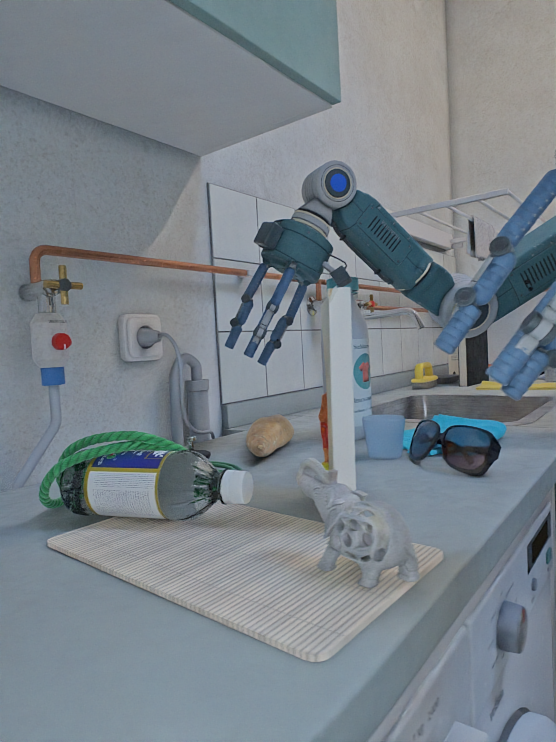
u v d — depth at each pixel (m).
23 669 0.282
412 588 0.348
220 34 0.642
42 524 0.525
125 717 0.240
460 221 2.225
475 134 2.160
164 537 0.458
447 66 2.207
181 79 0.739
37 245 0.771
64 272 0.691
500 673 0.542
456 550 0.406
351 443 0.442
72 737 0.230
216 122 0.887
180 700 0.250
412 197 1.894
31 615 0.341
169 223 0.974
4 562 0.432
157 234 0.951
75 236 0.820
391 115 1.758
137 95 0.778
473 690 0.458
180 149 0.998
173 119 0.866
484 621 0.485
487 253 1.820
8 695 0.261
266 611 0.321
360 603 0.324
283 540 0.435
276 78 0.751
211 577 0.373
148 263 0.890
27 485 0.755
